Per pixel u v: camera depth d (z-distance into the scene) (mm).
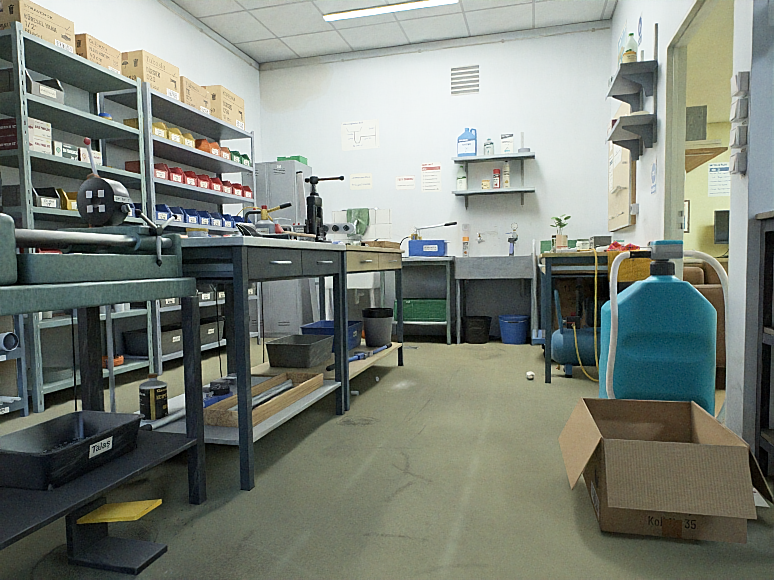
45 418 2738
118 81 3455
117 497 1783
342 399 2704
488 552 1407
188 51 4725
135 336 3865
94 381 1813
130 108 4043
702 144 3166
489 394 3077
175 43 4553
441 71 5421
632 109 3603
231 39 5296
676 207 2990
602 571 1313
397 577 1302
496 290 5417
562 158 5174
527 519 1583
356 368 3026
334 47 5535
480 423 2529
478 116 5354
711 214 4870
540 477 1888
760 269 1817
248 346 1808
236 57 5492
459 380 3453
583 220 5160
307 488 1829
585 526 1536
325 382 2682
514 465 2003
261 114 5967
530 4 4678
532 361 4060
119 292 1406
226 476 1945
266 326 5614
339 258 2661
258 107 5933
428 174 5521
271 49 5560
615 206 4445
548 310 3301
